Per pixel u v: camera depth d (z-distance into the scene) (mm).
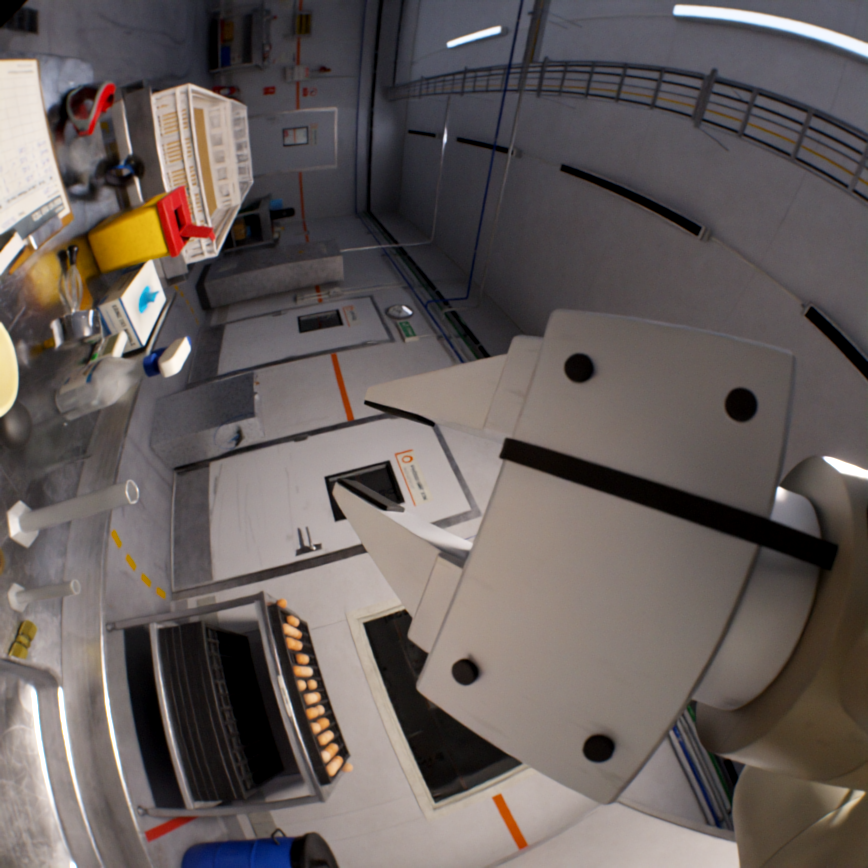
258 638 1570
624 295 2294
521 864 834
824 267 914
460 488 2355
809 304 1029
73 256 295
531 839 1031
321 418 2592
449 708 64
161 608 1419
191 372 2738
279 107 3722
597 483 58
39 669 136
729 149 1085
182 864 440
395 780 1220
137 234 395
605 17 1107
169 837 511
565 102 1928
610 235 2200
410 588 100
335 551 1963
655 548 50
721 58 739
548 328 71
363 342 3228
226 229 989
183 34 1260
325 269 3666
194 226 514
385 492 4204
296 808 1026
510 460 68
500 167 3061
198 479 2093
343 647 1634
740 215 1241
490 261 3883
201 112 776
